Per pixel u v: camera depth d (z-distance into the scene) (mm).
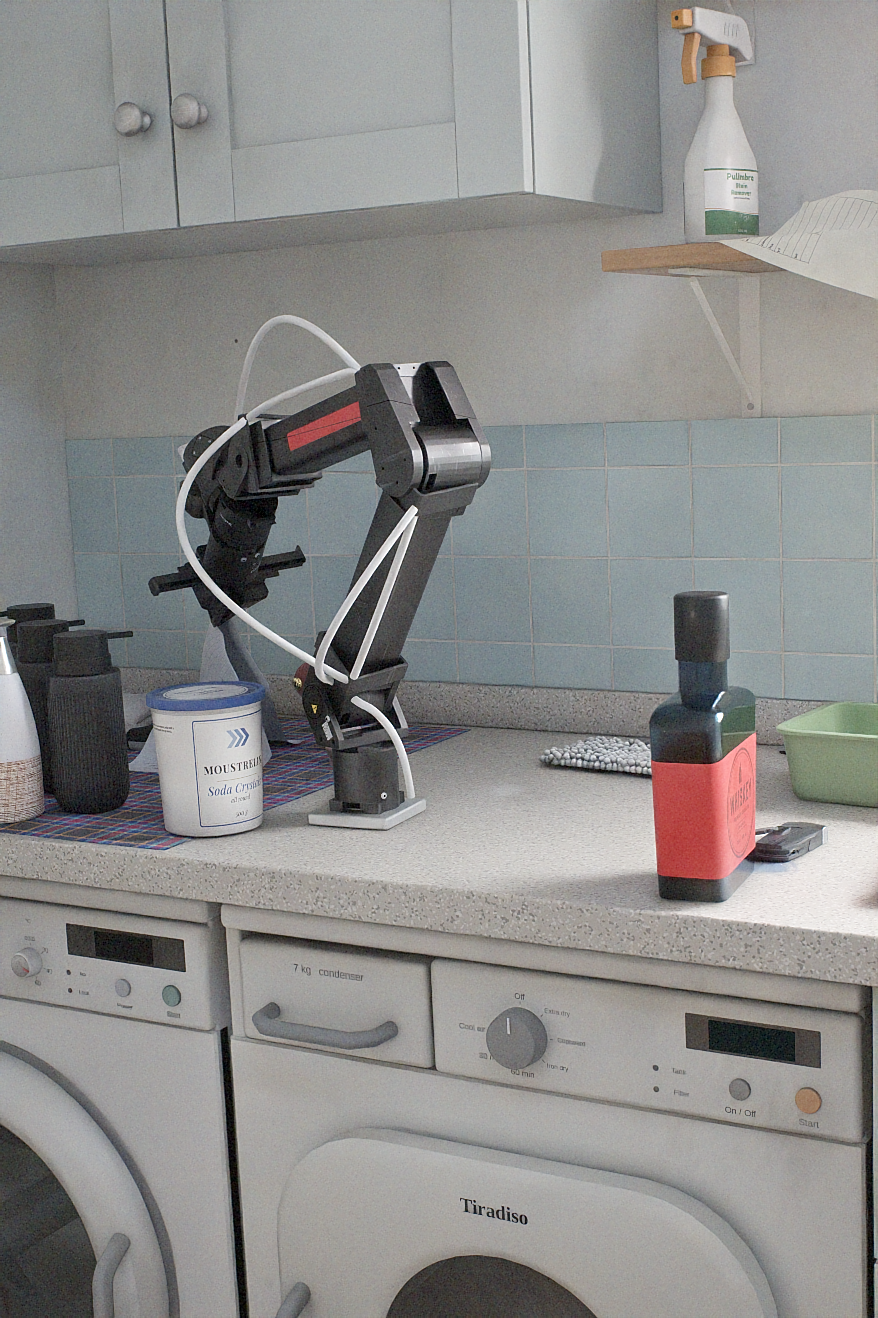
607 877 1462
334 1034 1535
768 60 1841
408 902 1473
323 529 2193
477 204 1738
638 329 1957
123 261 2259
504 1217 1482
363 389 1564
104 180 1883
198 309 2242
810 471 1880
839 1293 1394
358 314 2129
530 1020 1471
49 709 1751
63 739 1741
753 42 1841
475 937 1507
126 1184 1732
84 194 1898
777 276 1872
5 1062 1783
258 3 1766
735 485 1923
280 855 1578
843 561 1878
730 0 1851
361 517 2163
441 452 1522
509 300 2029
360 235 2035
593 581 2024
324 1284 1591
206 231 1893
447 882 1469
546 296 2005
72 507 2384
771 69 1841
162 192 1848
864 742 1631
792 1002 1372
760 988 1382
